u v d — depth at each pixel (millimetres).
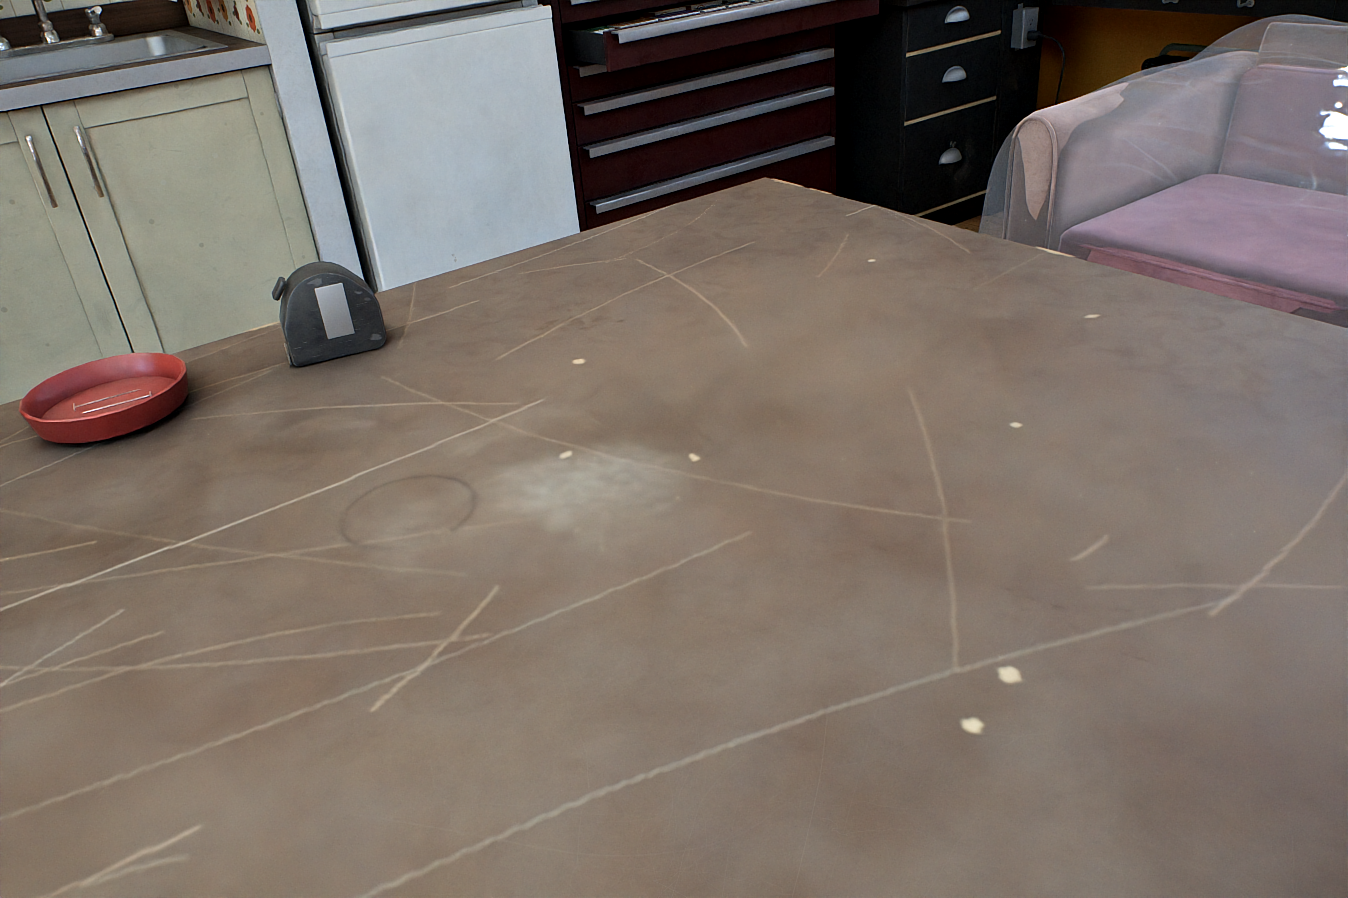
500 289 896
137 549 585
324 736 445
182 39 2286
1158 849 363
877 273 855
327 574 549
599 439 651
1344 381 636
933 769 402
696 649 473
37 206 2007
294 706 463
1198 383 649
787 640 473
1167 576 490
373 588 534
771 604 497
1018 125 2193
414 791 414
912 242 912
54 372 2130
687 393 696
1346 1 2688
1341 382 636
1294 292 1865
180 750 445
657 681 457
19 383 2100
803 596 500
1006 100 3448
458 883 375
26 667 502
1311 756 392
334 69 2182
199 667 491
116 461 680
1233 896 345
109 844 403
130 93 2025
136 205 2107
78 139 1972
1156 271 2062
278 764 433
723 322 794
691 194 3045
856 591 500
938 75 3218
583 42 2595
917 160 3301
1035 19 3319
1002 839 372
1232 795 380
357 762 430
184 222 2171
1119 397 642
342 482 631
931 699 434
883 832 378
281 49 2135
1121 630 461
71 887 387
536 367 752
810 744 418
